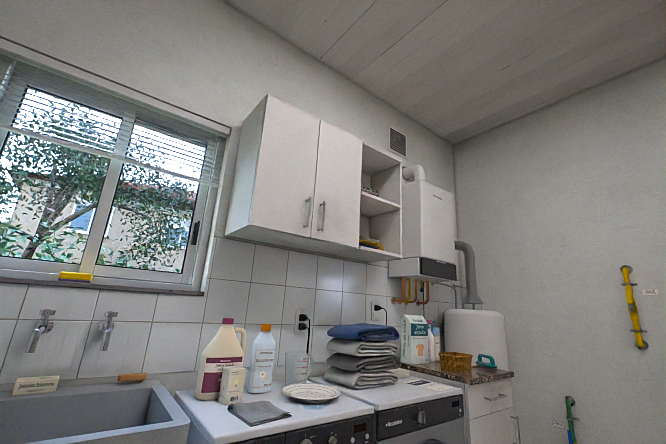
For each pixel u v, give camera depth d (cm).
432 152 288.7
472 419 152.3
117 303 122.0
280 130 147.5
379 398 127.4
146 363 124.1
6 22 117.3
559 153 235.4
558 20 178.7
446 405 143.1
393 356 156.6
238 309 150.7
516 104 250.5
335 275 191.2
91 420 101.5
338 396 126.8
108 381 116.3
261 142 139.8
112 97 140.8
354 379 139.3
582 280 207.6
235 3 180.2
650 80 201.8
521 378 223.5
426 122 281.0
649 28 180.2
